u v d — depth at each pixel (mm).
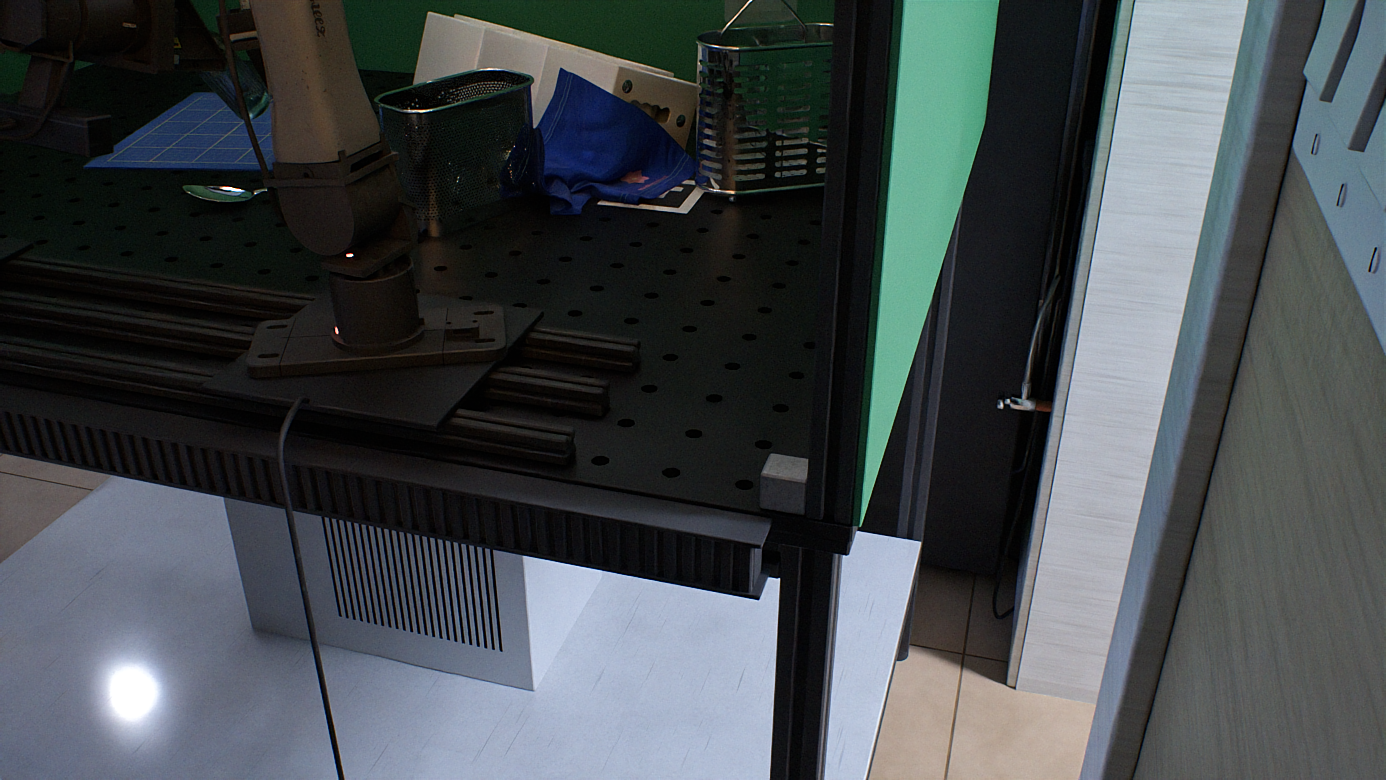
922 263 926
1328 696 294
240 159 1383
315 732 1446
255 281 1096
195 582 1691
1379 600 267
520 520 810
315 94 816
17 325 1019
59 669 1535
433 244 1171
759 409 900
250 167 1359
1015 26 1615
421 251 1156
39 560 1732
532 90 1367
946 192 1058
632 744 1433
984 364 1857
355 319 886
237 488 874
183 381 898
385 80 1681
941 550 2037
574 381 896
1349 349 320
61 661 1548
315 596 1542
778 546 809
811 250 1159
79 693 1498
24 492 2293
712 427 877
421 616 1502
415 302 909
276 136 839
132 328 982
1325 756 288
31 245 1108
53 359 928
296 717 1467
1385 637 259
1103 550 1687
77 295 1071
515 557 1411
